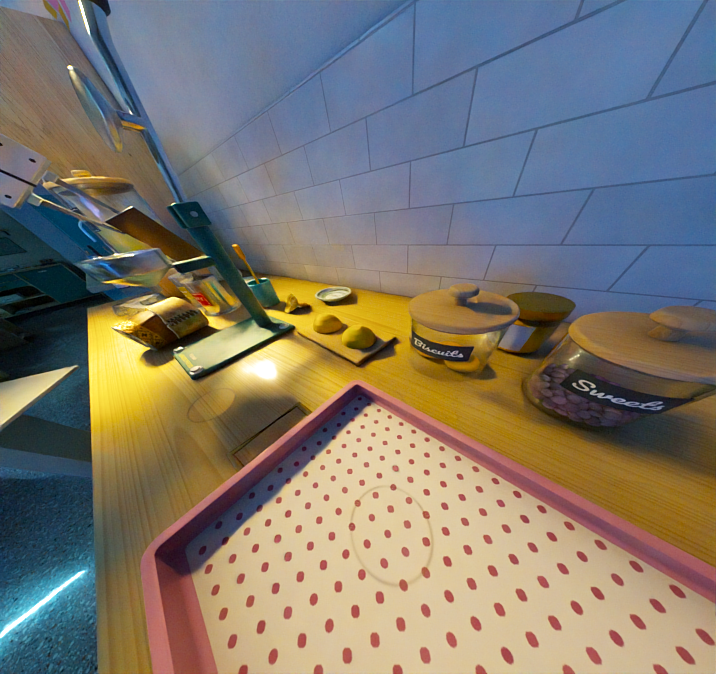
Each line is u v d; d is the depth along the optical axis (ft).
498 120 0.761
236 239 2.704
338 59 0.905
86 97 0.637
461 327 0.607
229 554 0.484
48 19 1.777
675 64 0.531
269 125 1.315
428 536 0.467
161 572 0.437
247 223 2.274
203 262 1.031
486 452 0.539
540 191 0.821
